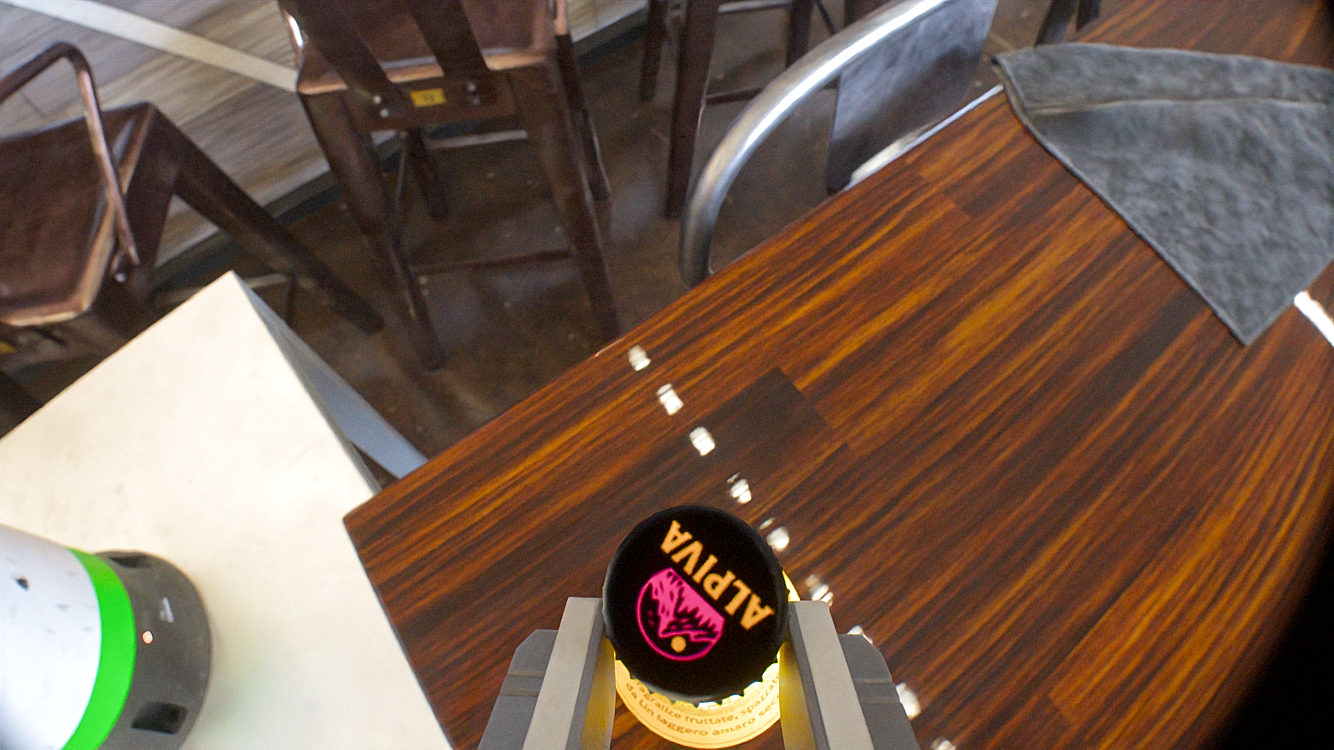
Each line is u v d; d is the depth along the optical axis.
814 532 0.357
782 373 0.405
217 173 0.971
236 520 0.448
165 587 0.401
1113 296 0.413
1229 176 0.452
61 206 0.766
